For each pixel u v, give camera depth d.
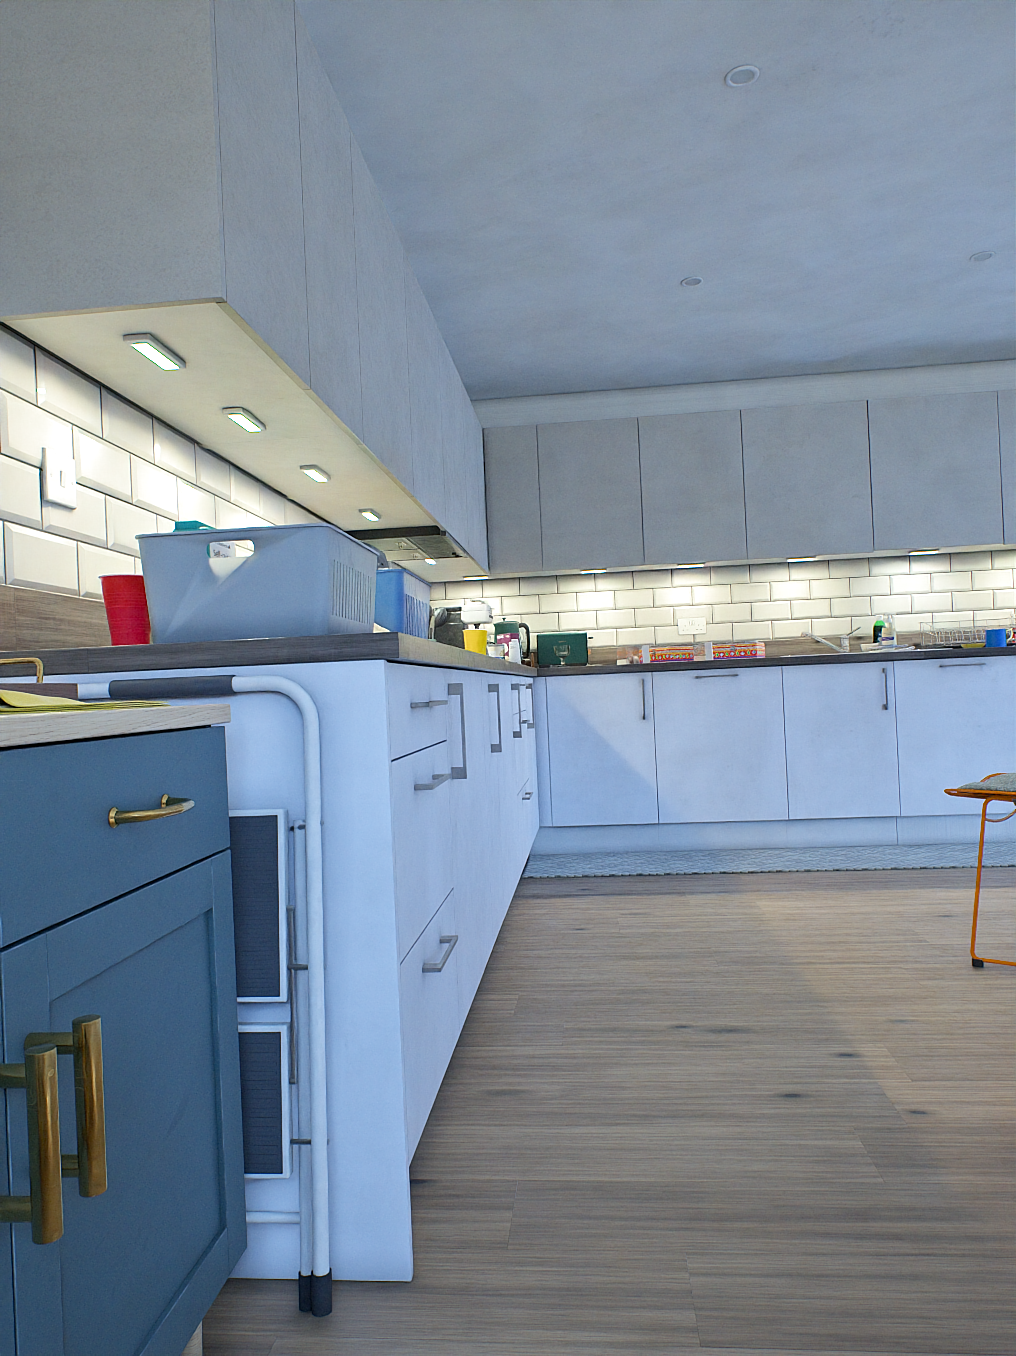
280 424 2.024
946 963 2.592
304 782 1.312
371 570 1.654
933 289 3.859
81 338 1.502
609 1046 2.107
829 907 3.269
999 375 4.801
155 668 1.330
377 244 2.385
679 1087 1.879
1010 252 3.545
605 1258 1.331
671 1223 1.410
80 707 0.951
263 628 1.393
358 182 2.204
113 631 1.507
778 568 4.905
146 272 1.336
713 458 4.564
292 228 1.671
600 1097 1.849
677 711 4.371
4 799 0.744
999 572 4.793
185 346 1.556
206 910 1.113
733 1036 2.133
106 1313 0.872
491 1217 1.447
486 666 2.341
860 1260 1.301
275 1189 1.316
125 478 1.799
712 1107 1.785
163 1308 0.980
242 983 1.261
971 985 2.404
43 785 0.797
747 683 4.339
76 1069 0.747
